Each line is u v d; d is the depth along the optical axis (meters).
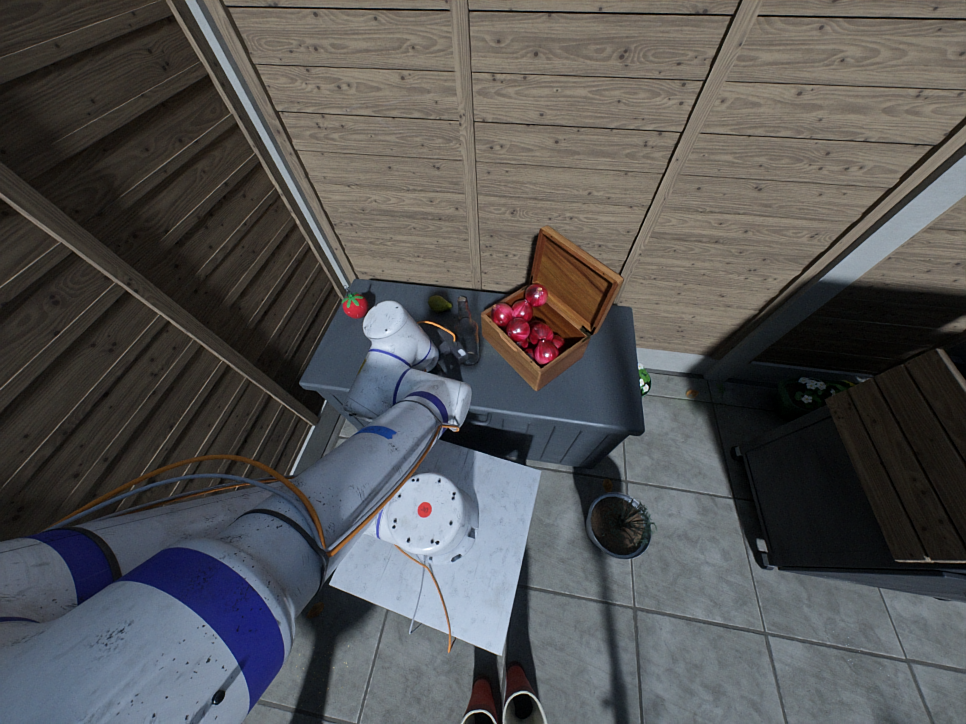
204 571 0.209
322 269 1.359
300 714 1.052
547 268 1.045
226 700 0.187
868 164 0.829
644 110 0.806
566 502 1.379
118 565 0.260
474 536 0.863
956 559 0.674
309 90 0.884
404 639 1.147
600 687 1.074
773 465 1.223
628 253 1.162
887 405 0.838
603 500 1.222
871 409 0.869
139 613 0.181
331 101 0.899
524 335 1.001
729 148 0.847
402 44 0.773
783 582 1.217
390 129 0.938
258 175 0.998
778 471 1.198
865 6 0.616
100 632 0.170
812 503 1.051
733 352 1.476
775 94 0.743
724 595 1.199
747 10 0.634
